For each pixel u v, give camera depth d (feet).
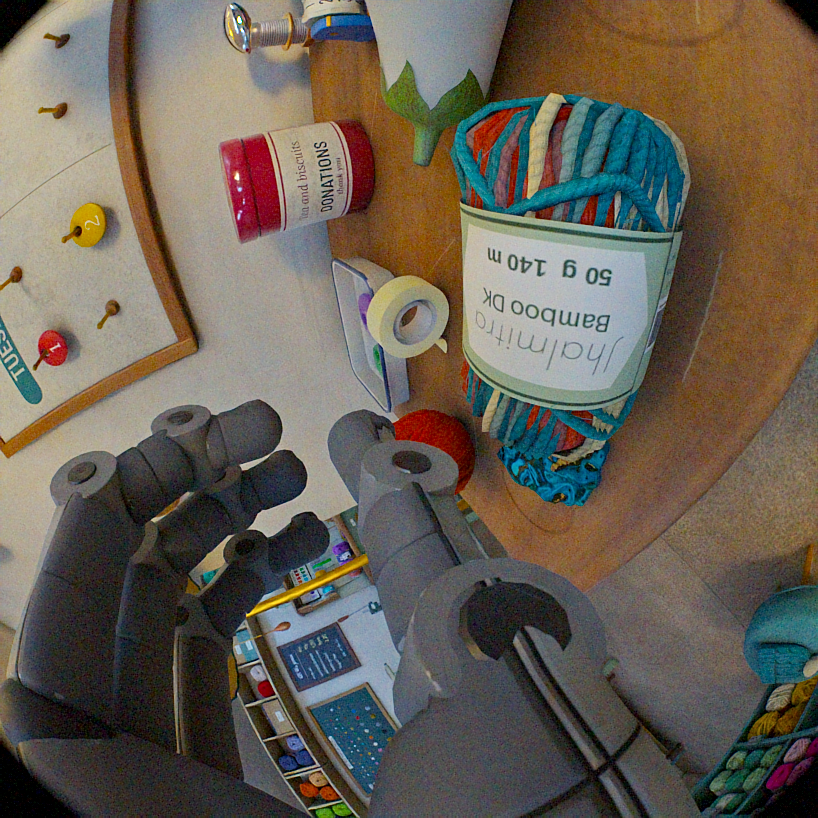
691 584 2.756
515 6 0.233
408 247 0.810
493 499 0.951
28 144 0.310
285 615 7.061
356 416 0.262
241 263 1.244
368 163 0.748
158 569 0.179
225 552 0.268
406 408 1.297
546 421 0.324
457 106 0.344
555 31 0.228
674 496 0.402
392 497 0.174
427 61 0.282
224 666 0.182
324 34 0.415
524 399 0.317
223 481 0.258
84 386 1.005
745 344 0.249
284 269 1.373
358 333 1.325
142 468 0.165
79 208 0.611
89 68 0.297
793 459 1.503
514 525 0.896
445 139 0.519
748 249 0.205
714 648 2.364
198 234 1.062
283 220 0.764
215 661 0.176
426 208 0.673
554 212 0.207
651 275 0.217
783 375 0.212
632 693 4.146
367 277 0.897
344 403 2.058
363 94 0.646
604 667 4.394
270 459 0.296
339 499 2.635
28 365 0.758
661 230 0.192
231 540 0.282
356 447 0.231
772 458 1.710
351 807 2.971
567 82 0.275
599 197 0.184
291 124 0.982
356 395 2.073
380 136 0.683
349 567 2.067
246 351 1.499
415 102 0.340
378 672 6.101
